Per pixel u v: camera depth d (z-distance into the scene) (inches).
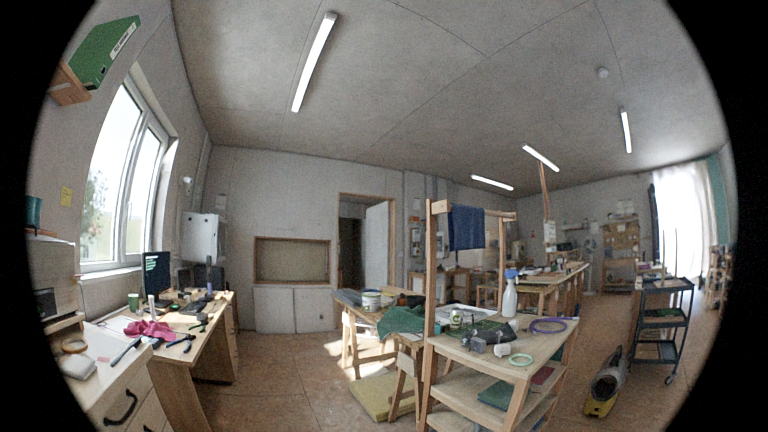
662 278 25.18
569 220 166.97
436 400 49.13
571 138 85.43
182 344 22.56
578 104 58.79
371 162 141.55
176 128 51.54
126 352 7.88
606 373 23.75
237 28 36.24
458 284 169.13
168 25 22.66
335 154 128.32
